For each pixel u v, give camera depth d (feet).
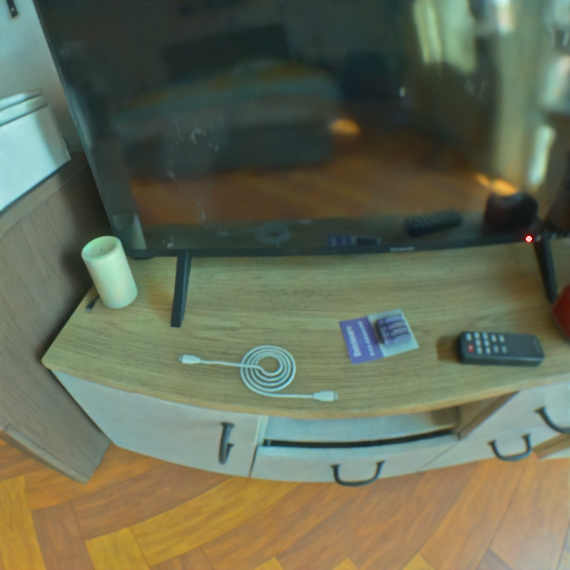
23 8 1.834
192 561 1.214
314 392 0.884
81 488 2.045
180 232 1.521
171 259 1.967
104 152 1.449
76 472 1.857
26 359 1.581
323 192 1.080
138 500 1.840
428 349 0.727
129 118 1.293
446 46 0.491
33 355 1.633
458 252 0.968
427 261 1.071
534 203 0.410
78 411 1.955
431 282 0.962
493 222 0.628
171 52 1.053
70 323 1.712
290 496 1.431
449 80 0.552
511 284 0.561
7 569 1.278
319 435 1.107
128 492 1.929
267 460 1.233
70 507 1.881
